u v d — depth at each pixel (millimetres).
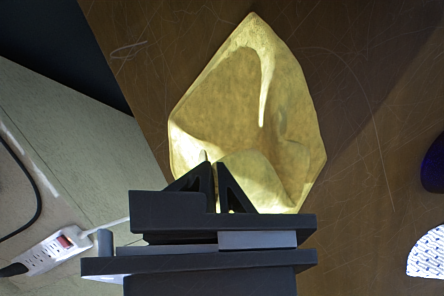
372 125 168
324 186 198
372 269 251
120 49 151
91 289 689
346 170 189
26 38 324
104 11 141
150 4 137
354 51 144
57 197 353
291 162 166
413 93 155
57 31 330
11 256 438
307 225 79
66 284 617
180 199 69
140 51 151
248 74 153
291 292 80
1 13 283
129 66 156
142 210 66
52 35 333
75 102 413
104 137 468
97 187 424
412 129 168
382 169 186
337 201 206
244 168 124
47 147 344
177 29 143
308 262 78
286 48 138
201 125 174
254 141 173
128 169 524
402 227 217
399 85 153
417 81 151
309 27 139
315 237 230
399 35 138
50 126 355
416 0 129
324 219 217
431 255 226
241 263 72
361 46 142
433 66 146
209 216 71
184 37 145
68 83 433
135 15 141
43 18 307
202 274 72
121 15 141
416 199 200
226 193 99
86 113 433
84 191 394
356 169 188
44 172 332
